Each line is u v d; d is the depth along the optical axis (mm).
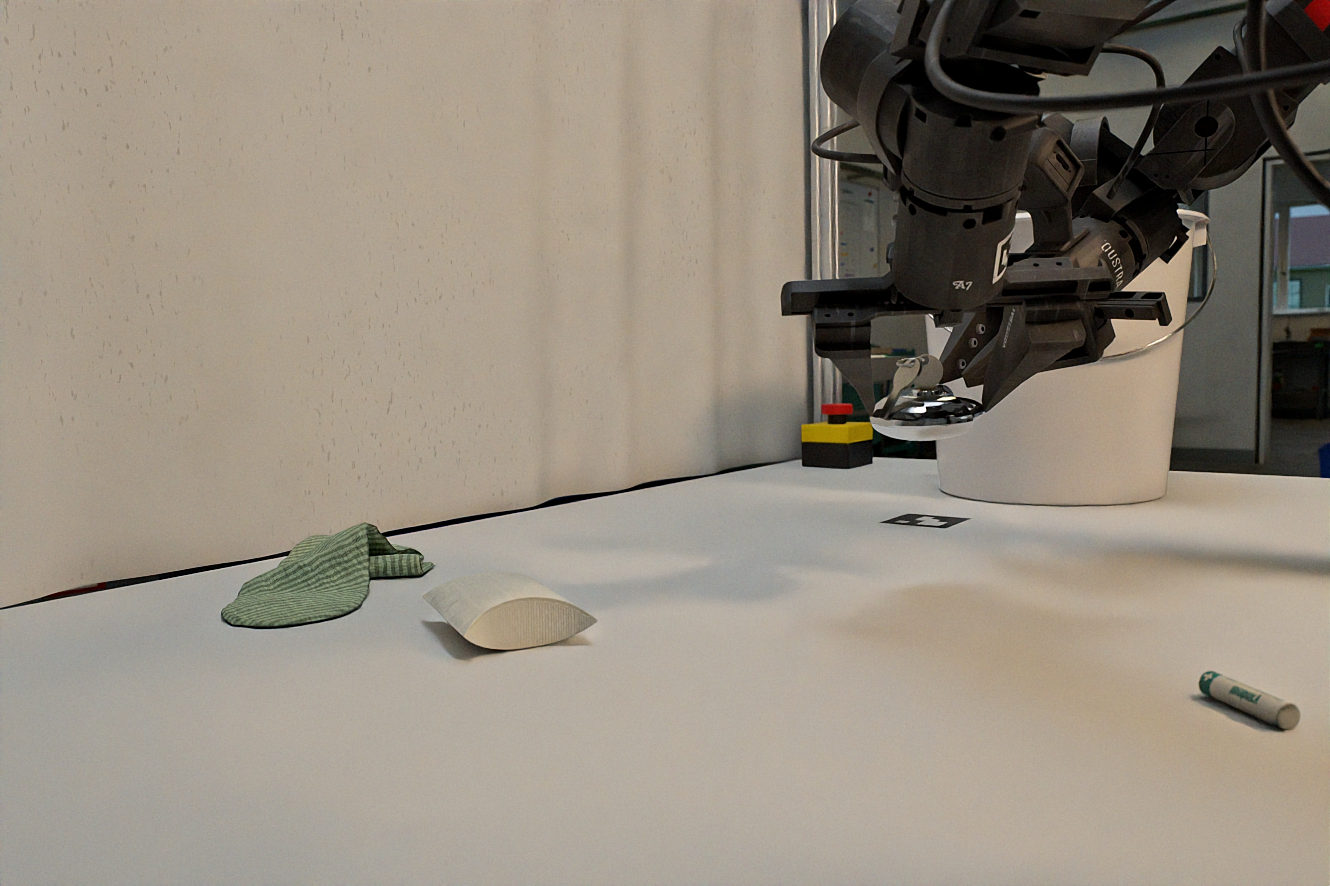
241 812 337
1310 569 656
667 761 371
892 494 1041
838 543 783
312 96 815
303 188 811
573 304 1083
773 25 1346
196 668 500
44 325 666
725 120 1282
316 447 827
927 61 360
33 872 300
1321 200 289
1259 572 651
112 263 701
